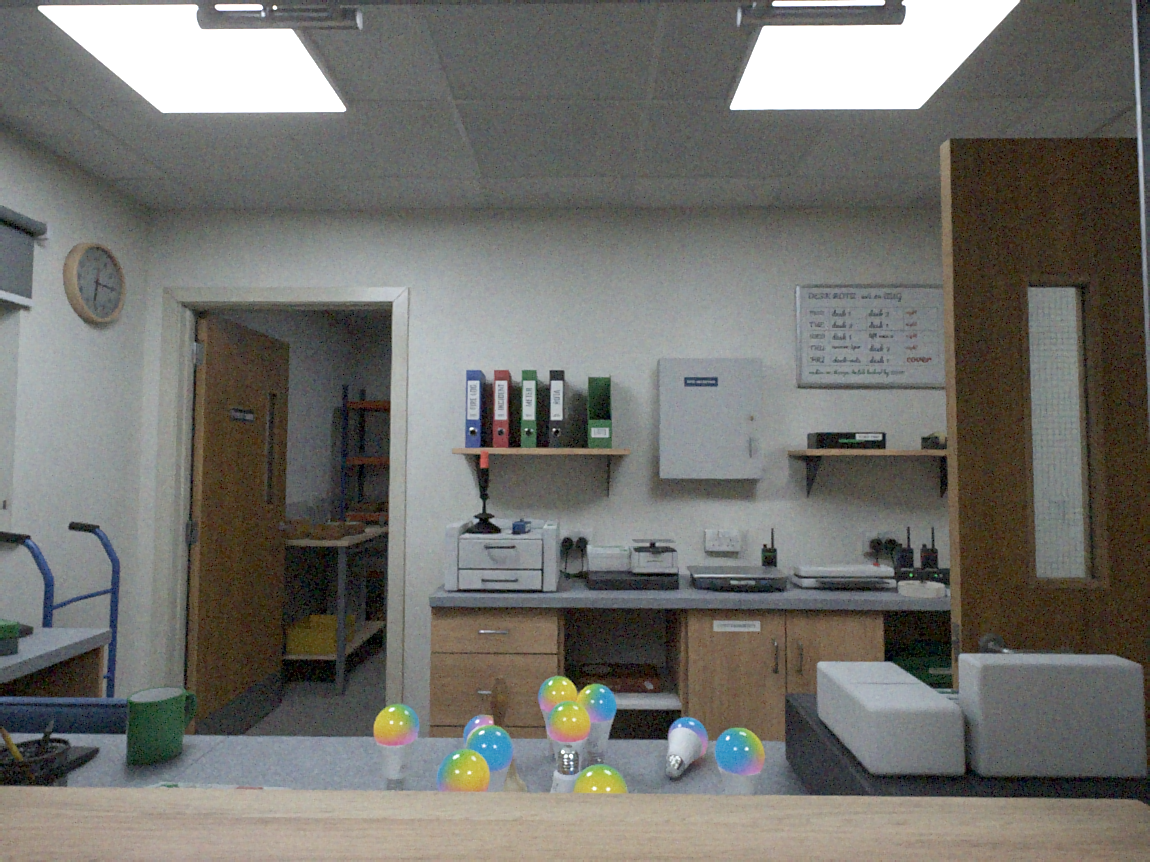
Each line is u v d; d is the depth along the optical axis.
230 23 0.808
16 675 1.687
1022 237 1.513
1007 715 0.837
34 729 1.348
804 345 3.107
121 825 0.671
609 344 3.135
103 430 2.901
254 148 2.576
